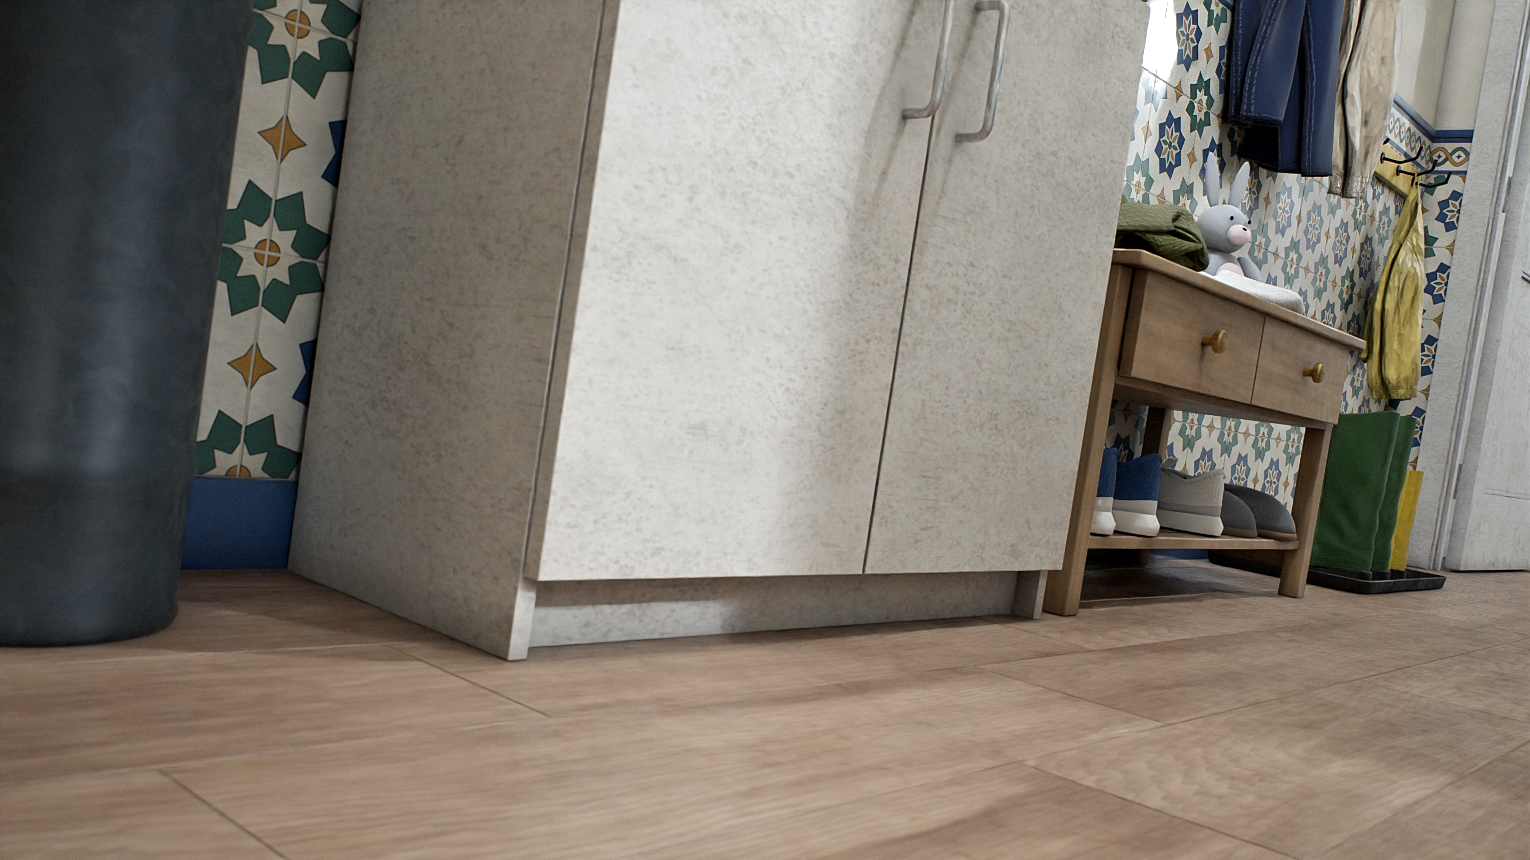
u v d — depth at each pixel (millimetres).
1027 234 1379
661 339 1001
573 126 947
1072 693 1147
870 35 1138
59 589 814
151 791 603
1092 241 1487
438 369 1038
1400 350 3287
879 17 1144
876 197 1177
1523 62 3475
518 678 911
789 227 1094
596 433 965
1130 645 1463
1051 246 1420
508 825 629
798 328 1121
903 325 1236
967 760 872
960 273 1295
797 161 1090
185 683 781
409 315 1069
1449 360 3510
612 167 941
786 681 1027
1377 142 2823
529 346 964
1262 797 890
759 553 1125
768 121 1056
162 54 815
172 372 860
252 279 1124
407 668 893
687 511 1050
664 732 831
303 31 1127
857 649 1202
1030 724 1004
